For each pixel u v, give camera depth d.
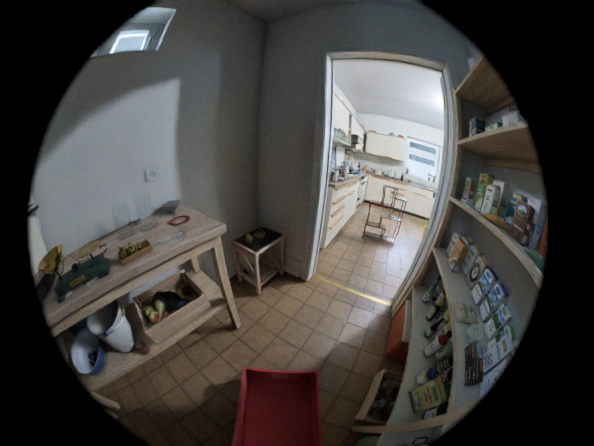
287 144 1.207
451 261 0.556
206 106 0.826
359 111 3.792
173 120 0.685
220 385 0.590
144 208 0.717
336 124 1.953
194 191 1.007
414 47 0.329
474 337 0.163
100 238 0.445
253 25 0.635
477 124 0.263
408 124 3.221
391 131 3.634
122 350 0.334
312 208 1.267
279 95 1.066
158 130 0.632
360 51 0.577
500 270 0.227
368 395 0.498
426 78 0.999
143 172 0.650
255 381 0.654
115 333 0.319
